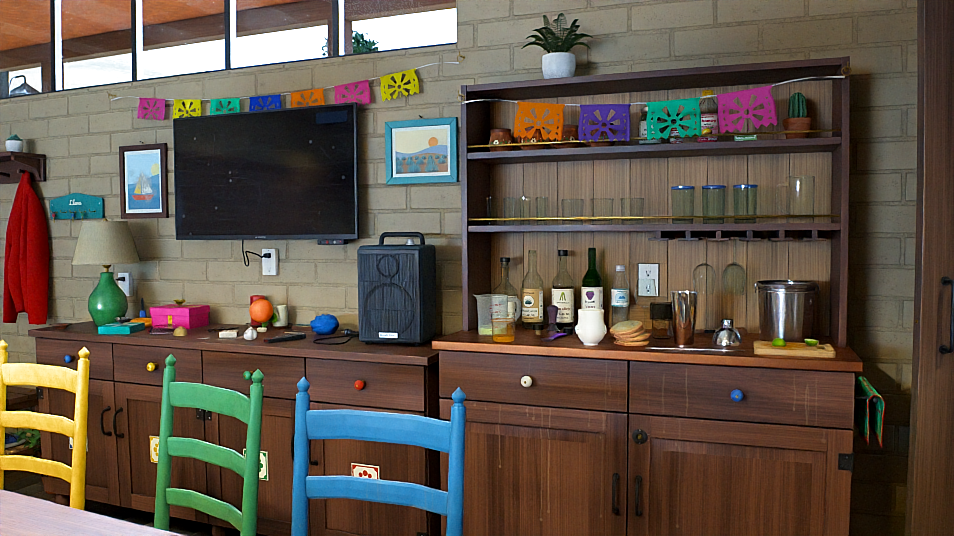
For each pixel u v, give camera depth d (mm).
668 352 2089
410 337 2581
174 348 2796
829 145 2145
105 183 3498
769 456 2019
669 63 2518
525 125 2416
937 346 2014
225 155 3126
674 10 2503
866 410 2000
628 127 2296
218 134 3134
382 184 2950
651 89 2500
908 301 2289
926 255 2002
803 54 2362
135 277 3455
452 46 2806
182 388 1807
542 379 2244
